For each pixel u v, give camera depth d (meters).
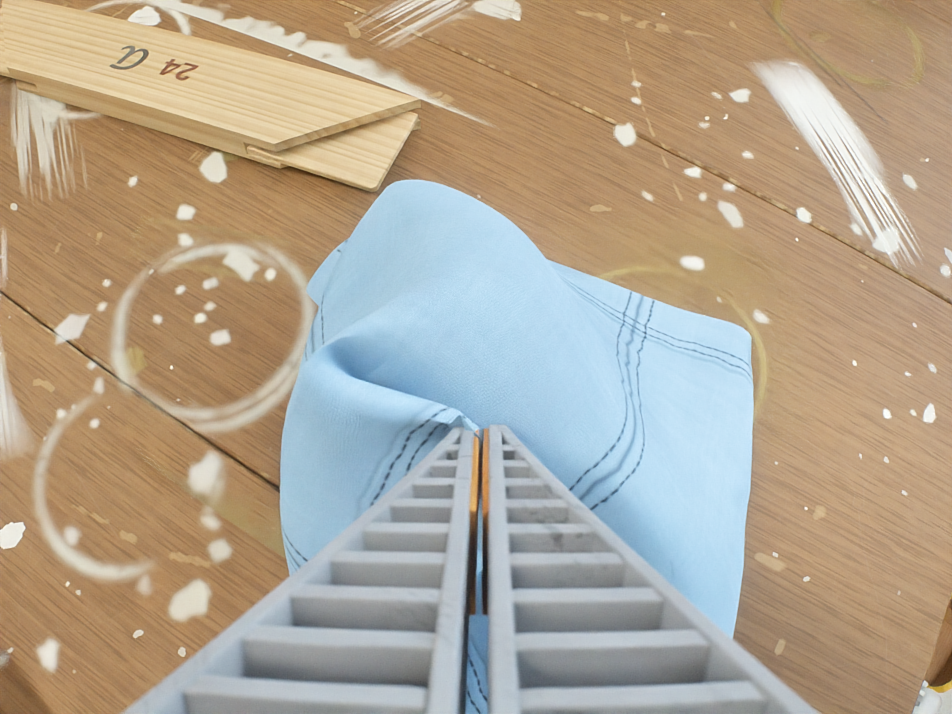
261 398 0.260
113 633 0.221
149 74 0.304
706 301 0.286
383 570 0.095
